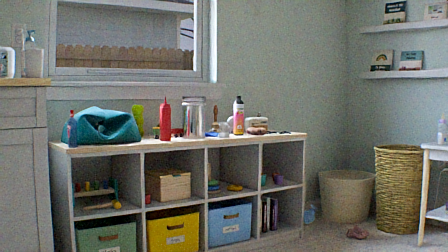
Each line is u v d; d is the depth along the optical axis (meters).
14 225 1.547
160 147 1.974
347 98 3.291
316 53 3.072
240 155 2.443
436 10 2.594
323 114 3.145
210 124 2.588
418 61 2.732
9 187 1.533
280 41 2.868
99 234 1.849
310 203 3.108
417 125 2.799
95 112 1.915
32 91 1.562
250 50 2.728
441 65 2.627
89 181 2.155
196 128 2.155
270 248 2.382
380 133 3.053
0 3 1.863
